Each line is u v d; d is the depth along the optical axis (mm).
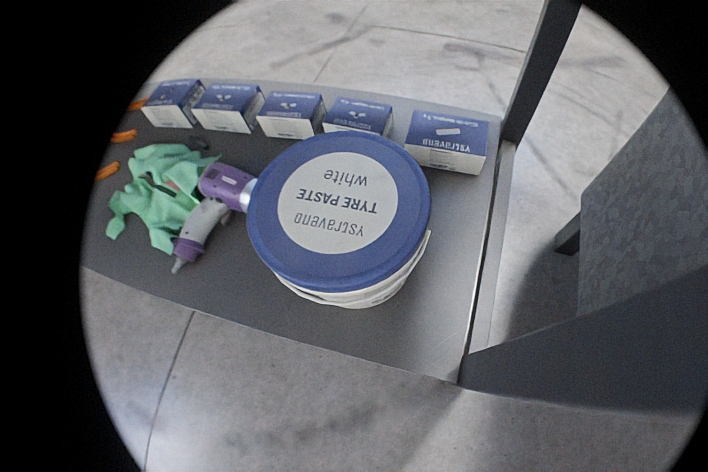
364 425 558
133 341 601
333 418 561
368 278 299
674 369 79
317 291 314
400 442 548
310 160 351
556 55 418
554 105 864
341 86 877
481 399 576
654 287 98
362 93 630
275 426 553
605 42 1038
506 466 533
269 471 524
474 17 1042
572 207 732
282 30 1007
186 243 452
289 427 553
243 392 573
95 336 600
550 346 173
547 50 415
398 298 470
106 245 499
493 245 528
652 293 98
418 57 933
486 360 310
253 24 1039
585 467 528
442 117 537
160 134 598
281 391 576
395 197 334
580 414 564
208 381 579
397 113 608
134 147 588
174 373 581
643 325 99
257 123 597
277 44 971
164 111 552
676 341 81
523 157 785
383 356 439
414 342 446
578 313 464
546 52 419
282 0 1116
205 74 922
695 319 75
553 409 569
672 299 87
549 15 361
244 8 1114
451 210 526
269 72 909
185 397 565
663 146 318
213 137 588
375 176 343
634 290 338
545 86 476
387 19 1024
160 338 606
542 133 818
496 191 568
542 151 794
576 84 908
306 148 358
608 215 434
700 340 71
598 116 855
